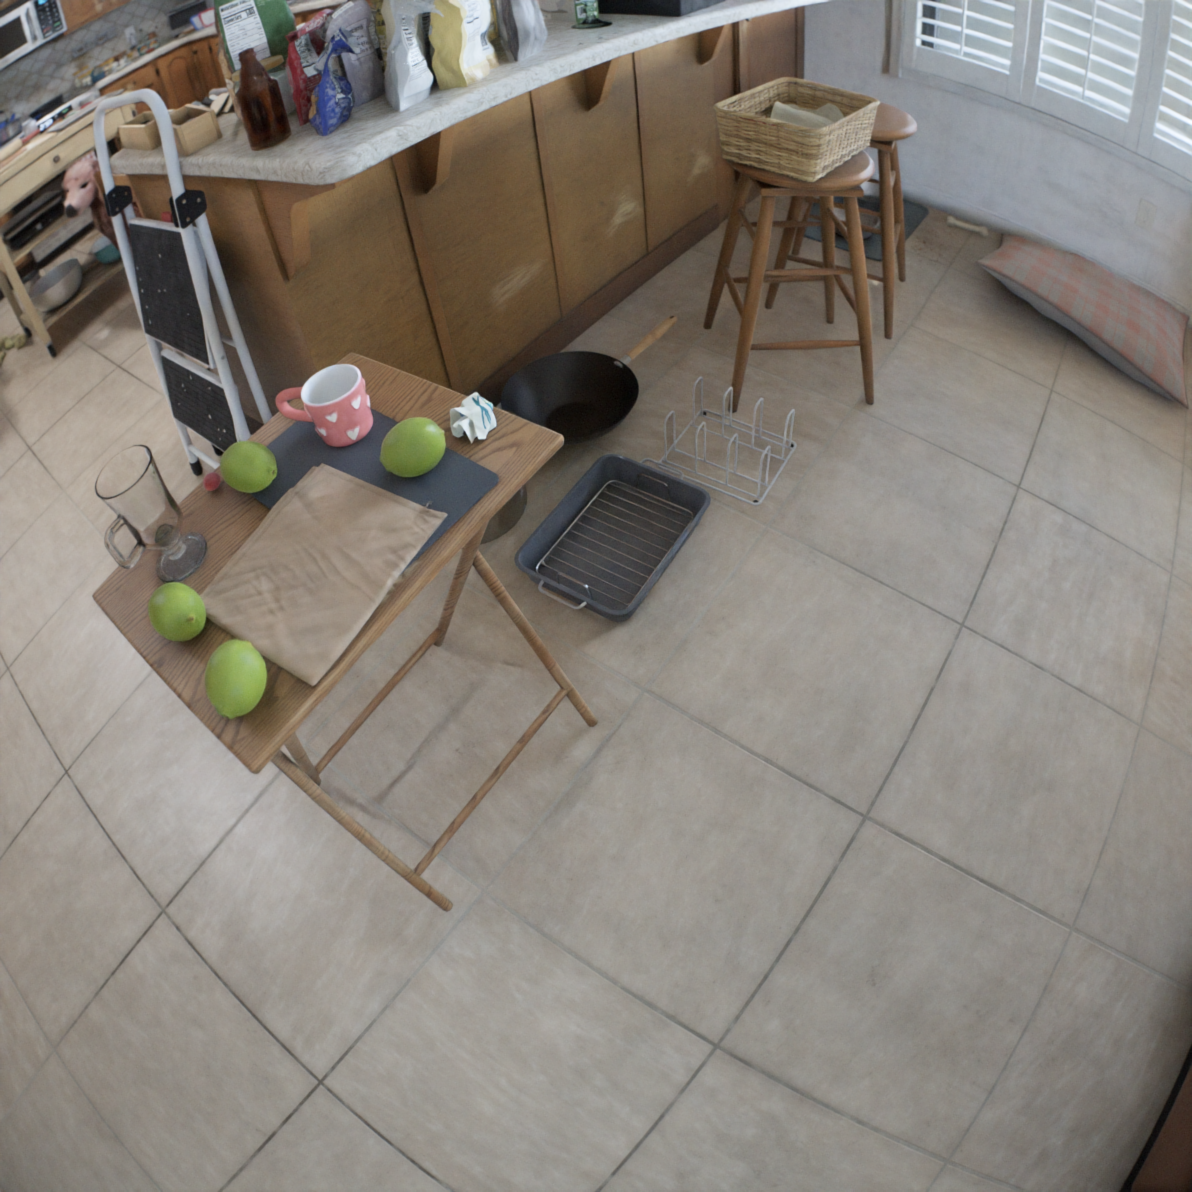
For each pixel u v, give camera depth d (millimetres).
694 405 1718
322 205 1174
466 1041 1052
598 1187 894
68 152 1995
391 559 745
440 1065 1029
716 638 1446
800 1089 962
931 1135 875
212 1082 995
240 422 1454
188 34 3067
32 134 1999
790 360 1905
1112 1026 910
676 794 1276
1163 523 1508
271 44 989
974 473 1637
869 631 1424
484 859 1235
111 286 2776
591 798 1286
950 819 1191
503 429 852
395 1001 1095
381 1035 1060
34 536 1830
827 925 1116
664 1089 987
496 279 1661
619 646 1455
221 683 621
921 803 1216
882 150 1572
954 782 1229
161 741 1405
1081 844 1120
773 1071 986
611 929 1150
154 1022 1056
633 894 1182
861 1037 998
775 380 1861
